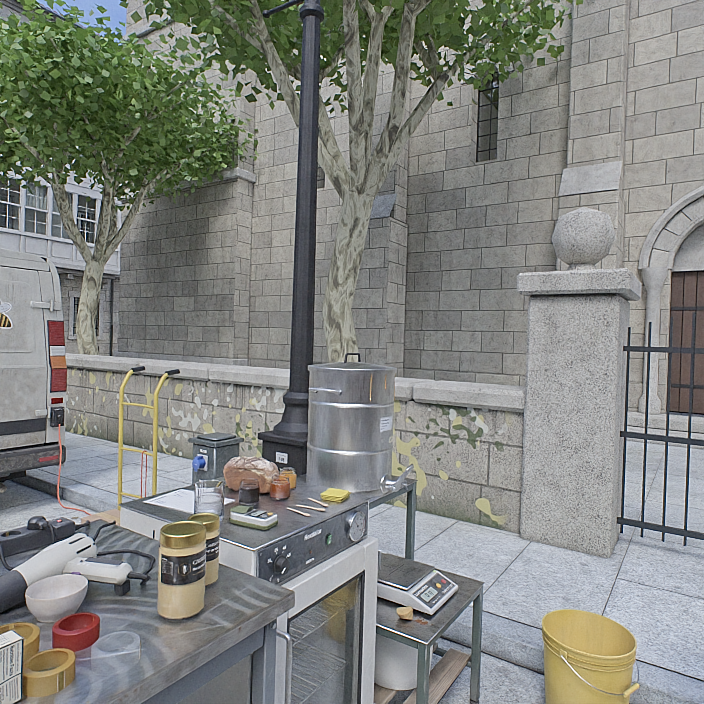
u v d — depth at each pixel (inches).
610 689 70.15
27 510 157.70
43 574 39.61
